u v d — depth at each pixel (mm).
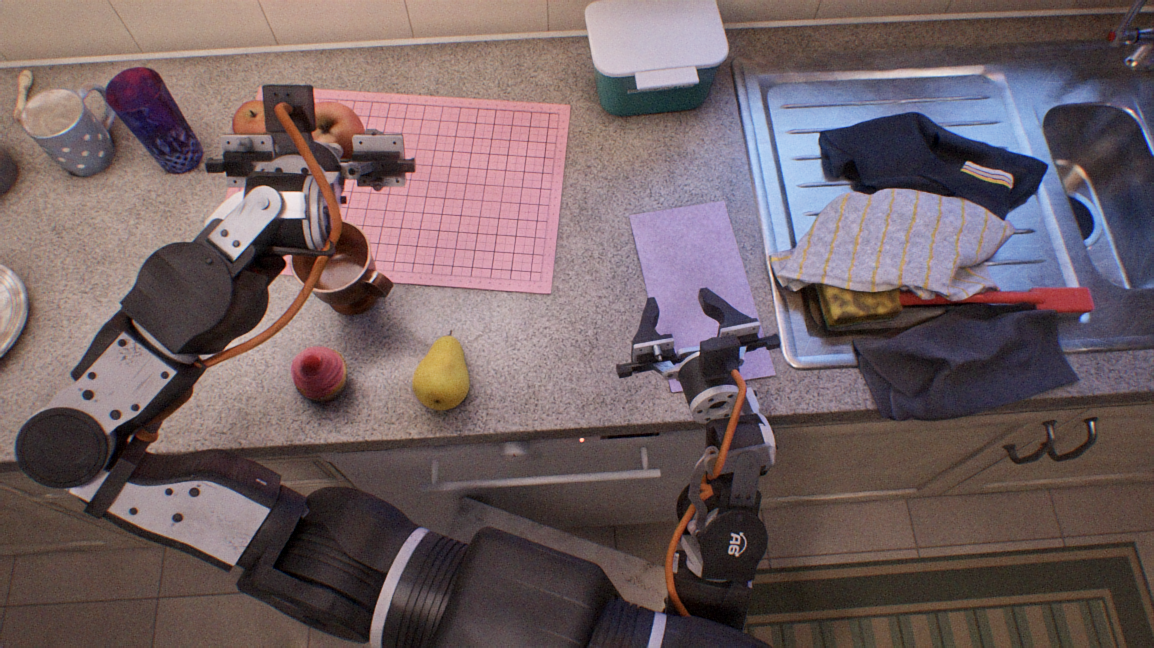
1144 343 1031
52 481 565
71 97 1090
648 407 1000
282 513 628
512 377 1016
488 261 1080
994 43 1238
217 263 572
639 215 1109
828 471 1478
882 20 1253
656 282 1067
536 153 1150
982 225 1053
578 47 1232
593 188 1129
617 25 1105
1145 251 1174
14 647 1732
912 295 1021
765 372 1016
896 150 1131
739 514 773
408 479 1281
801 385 1012
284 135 648
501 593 593
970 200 1081
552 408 1000
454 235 1096
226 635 1745
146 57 1223
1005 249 1096
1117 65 1218
